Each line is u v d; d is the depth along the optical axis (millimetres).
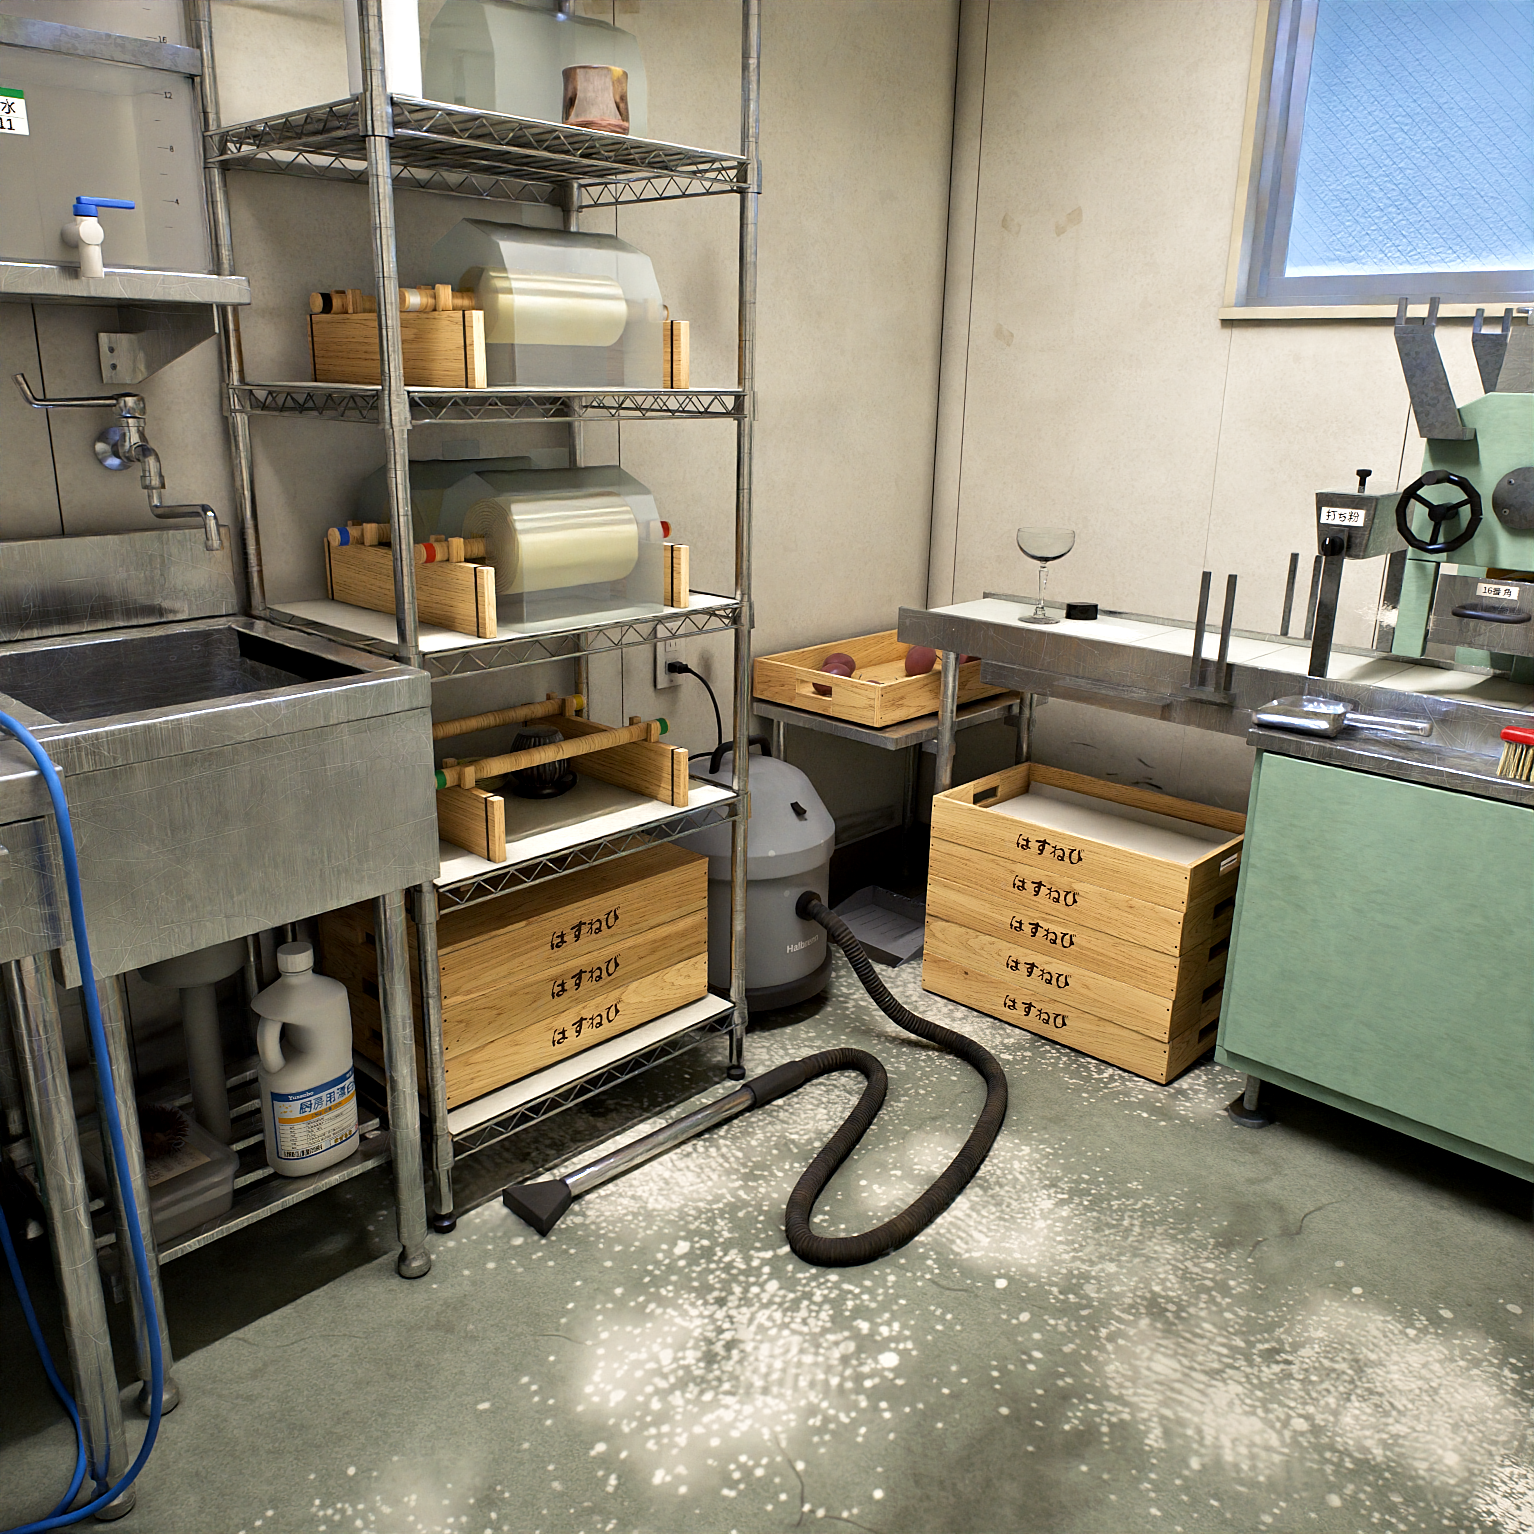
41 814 1103
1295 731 1877
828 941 2702
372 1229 1781
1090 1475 1405
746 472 1879
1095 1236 1795
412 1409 1477
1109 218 2501
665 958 2047
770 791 2257
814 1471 1404
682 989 2091
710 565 2461
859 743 2915
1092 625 2347
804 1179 1857
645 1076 2178
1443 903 1754
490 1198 1852
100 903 1259
